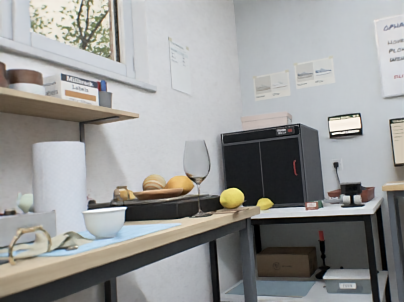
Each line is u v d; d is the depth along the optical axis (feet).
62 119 4.706
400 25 8.707
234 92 9.824
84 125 5.096
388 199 6.852
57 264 1.878
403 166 8.593
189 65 7.803
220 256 8.185
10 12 4.583
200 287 7.316
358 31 9.112
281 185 7.838
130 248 2.365
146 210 3.731
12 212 2.566
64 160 3.104
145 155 6.213
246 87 10.163
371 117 8.906
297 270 8.516
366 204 7.047
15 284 1.673
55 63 4.750
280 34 9.865
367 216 6.411
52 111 4.210
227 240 8.566
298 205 7.793
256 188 8.044
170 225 2.994
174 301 6.509
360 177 8.938
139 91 6.249
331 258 9.107
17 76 3.809
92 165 5.150
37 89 3.889
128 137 5.879
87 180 5.042
